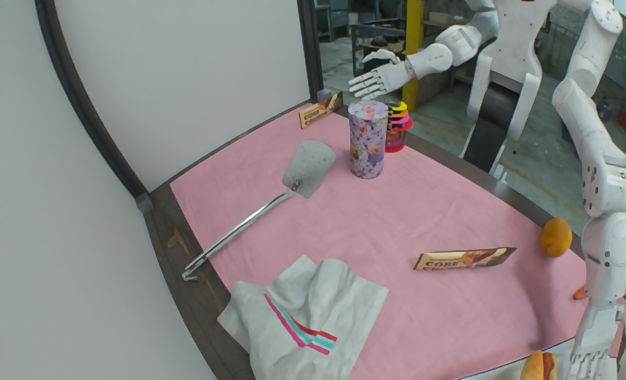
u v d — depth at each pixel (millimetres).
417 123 2072
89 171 305
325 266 344
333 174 566
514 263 364
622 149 1688
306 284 380
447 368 273
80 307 128
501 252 329
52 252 124
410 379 273
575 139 262
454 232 430
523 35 373
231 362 309
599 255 160
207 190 574
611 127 2100
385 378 280
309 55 708
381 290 372
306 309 324
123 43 342
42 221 124
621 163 152
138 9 317
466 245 408
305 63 748
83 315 125
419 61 531
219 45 523
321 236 457
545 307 291
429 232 438
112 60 345
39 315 70
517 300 317
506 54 451
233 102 656
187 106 560
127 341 167
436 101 2360
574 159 1613
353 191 525
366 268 405
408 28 1648
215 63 547
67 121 260
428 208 475
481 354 274
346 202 507
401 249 421
